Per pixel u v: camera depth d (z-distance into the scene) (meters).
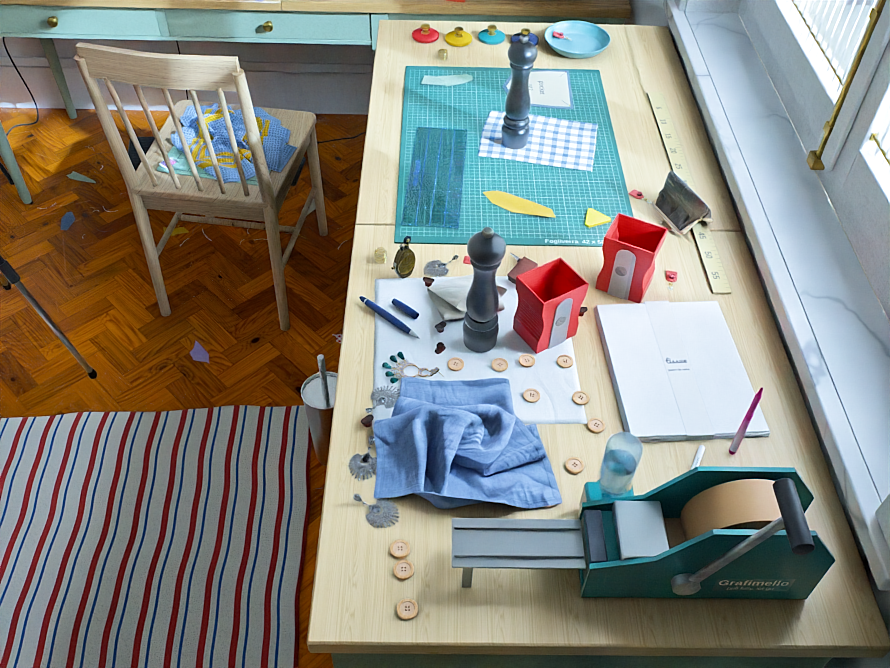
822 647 0.969
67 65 3.145
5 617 1.884
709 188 1.549
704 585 0.976
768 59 1.729
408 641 0.960
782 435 1.171
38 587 1.934
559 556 0.972
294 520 2.061
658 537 0.955
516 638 0.966
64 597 1.919
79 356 2.307
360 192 1.517
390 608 0.987
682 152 1.615
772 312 1.355
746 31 1.950
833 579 1.025
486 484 1.102
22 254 2.704
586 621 0.981
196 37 2.425
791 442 1.163
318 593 0.997
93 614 1.893
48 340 2.457
